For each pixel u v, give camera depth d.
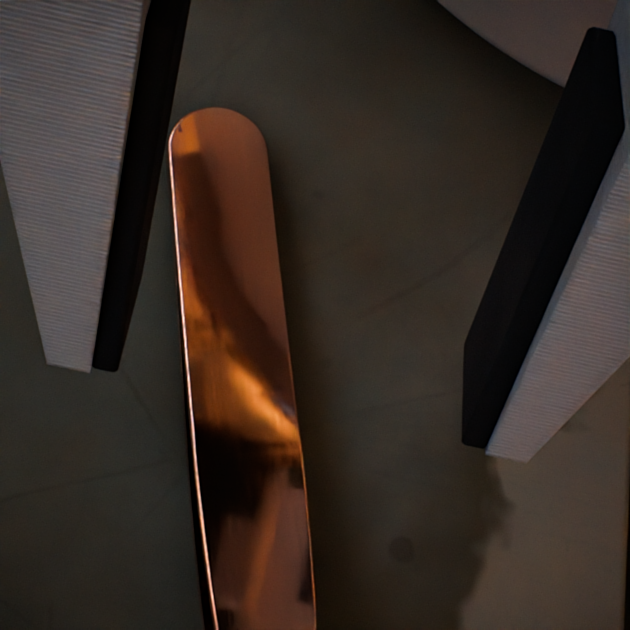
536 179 0.111
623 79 0.101
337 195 0.156
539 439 0.117
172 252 0.150
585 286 0.104
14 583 0.135
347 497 0.144
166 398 0.144
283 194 0.154
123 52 0.093
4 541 0.136
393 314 0.152
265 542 0.134
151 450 0.142
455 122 0.161
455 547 0.145
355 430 0.147
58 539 0.137
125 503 0.140
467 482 0.147
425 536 0.144
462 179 0.159
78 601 0.136
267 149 0.152
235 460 0.137
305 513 0.136
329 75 0.160
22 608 0.135
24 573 0.136
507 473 0.148
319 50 0.161
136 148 0.102
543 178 0.109
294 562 0.133
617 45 0.104
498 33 0.154
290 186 0.155
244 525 0.134
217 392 0.139
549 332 0.108
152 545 0.139
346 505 0.144
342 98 0.160
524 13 0.149
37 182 0.102
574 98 0.105
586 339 0.108
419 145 0.160
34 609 0.135
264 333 0.143
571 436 0.151
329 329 0.150
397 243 0.155
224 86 0.157
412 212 0.157
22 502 0.138
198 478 0.135
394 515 0.145
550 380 0.111
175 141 0.150
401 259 0.154
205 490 0.135
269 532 0.134
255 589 0.131
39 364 0.143
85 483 0.140
